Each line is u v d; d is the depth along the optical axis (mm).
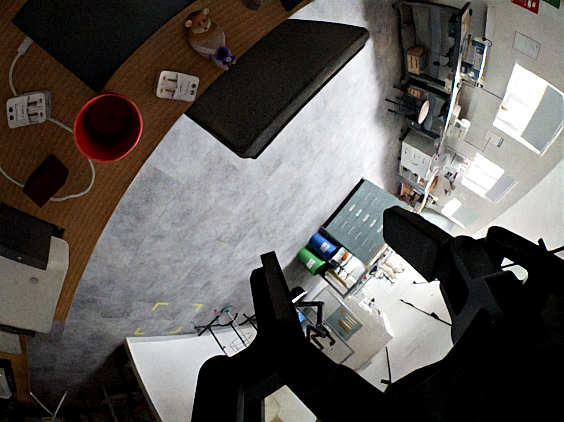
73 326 1180
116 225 1116
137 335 1833
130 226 1191
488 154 2305
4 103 131
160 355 1876
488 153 2292
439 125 2872
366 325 5267
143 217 1226
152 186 1158
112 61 226
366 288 10121
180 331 2354
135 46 236
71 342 1222
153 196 1199
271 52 421
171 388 1578
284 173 1878
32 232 238
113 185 366
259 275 84
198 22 246
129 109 286
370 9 1264
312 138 1839
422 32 1724
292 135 1664
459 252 55
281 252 2762
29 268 214
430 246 68
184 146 1156
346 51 346
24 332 222
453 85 1591
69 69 185
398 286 9735
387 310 9514
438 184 4210
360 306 5569
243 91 401
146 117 341
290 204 2230
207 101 445
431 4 1113
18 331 207
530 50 670
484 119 1952
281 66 386
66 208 310
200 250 1754
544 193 1326
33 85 161
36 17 91
